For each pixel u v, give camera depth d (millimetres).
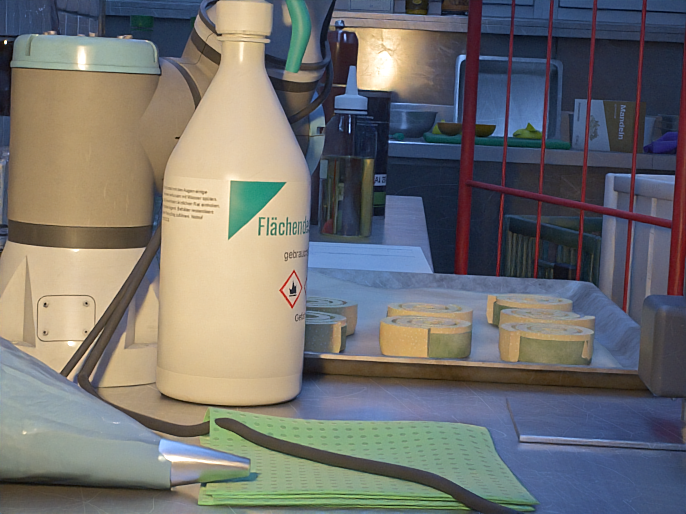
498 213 4884
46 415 773
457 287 1624
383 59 5505
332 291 1536
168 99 1086
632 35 5355
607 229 2334
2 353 792
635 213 2149
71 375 1043
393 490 793
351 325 1274
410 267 1838
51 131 1049
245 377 1001
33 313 1049
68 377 1043
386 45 5500
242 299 996
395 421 907
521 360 1181
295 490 786
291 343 1018
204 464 789
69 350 1042
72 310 1047
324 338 1169
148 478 784
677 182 2018
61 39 1045
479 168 4873
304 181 1014
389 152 4839
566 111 5484
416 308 1275
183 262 1002
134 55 1058
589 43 5477
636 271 2259
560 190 4891
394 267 1830
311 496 782
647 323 995
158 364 1028
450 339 1179
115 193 1059
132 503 768
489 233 4891
